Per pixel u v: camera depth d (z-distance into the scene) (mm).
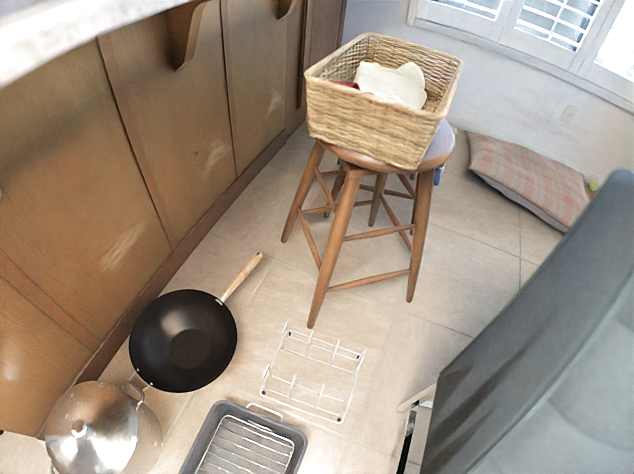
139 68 622
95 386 647
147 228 875
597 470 252
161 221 920
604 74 1237
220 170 1140
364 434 830
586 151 1591
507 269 1230
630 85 1202
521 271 1230
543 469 282
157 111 736
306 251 1198
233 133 1112
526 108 1596
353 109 514
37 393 622
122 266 824
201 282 1078
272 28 1045
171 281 1068
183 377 856
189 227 1087
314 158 840
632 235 228
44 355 626
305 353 965
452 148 643
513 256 1276
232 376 899
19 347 551
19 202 475
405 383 929
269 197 1349
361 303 1087
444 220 1362
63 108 493
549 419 281
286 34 1153
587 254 289
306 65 1404
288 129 1573
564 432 265
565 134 1588
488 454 345
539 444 286
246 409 788
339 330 1021
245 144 1236
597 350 245
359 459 787
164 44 654
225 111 1016
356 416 860
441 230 1324
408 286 1037
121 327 882
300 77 1421
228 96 987
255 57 1035
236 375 902
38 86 427
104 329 822
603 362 237
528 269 1240
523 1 1188
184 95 802
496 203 1472
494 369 415
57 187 547
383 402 890
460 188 1508
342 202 701
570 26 1147
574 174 1562
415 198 822
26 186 479
